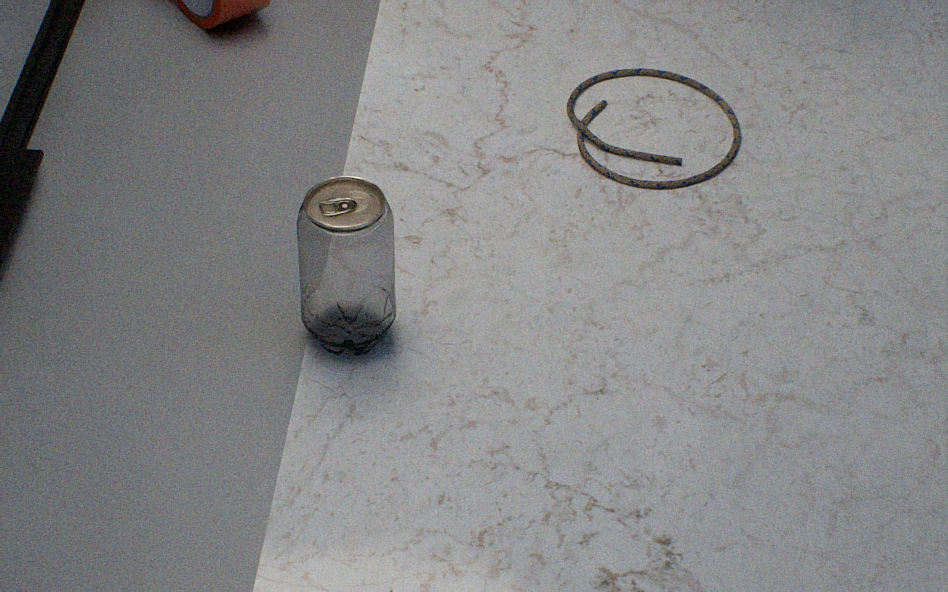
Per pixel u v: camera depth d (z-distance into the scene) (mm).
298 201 1608
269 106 1695
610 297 1533
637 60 1748
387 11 1794
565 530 1367
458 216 1597
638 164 1647
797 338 1505
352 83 1719
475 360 1482
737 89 1721
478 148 1658
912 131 1684
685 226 1593
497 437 1427
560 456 1415
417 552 1351
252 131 1670
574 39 1769
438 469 1405
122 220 1588
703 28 1784
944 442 1431
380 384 1463
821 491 1396
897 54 1761
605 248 1573
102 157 1643
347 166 1639
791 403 1456
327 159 1646
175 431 1427
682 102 1707
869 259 1569
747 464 1413
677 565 1347
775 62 1750
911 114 1701
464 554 1351
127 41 1756
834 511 1383
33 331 1497
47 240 1569
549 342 1497
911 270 1561
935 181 1638
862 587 1336
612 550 1355
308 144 1659
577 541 1360
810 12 1804
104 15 1783
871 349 1498
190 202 1605
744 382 1471
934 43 1774
